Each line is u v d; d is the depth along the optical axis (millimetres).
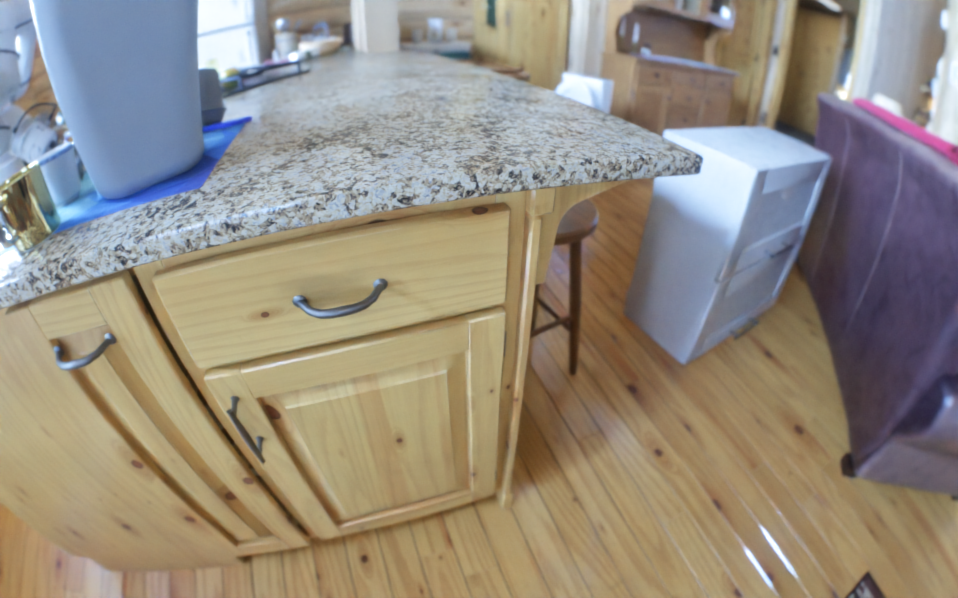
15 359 335
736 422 1190
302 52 1759
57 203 395
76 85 271
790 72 5316
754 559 814
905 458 758
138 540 642
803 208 1308
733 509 947
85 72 272
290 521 725
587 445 1162
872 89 2496
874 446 835
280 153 484
